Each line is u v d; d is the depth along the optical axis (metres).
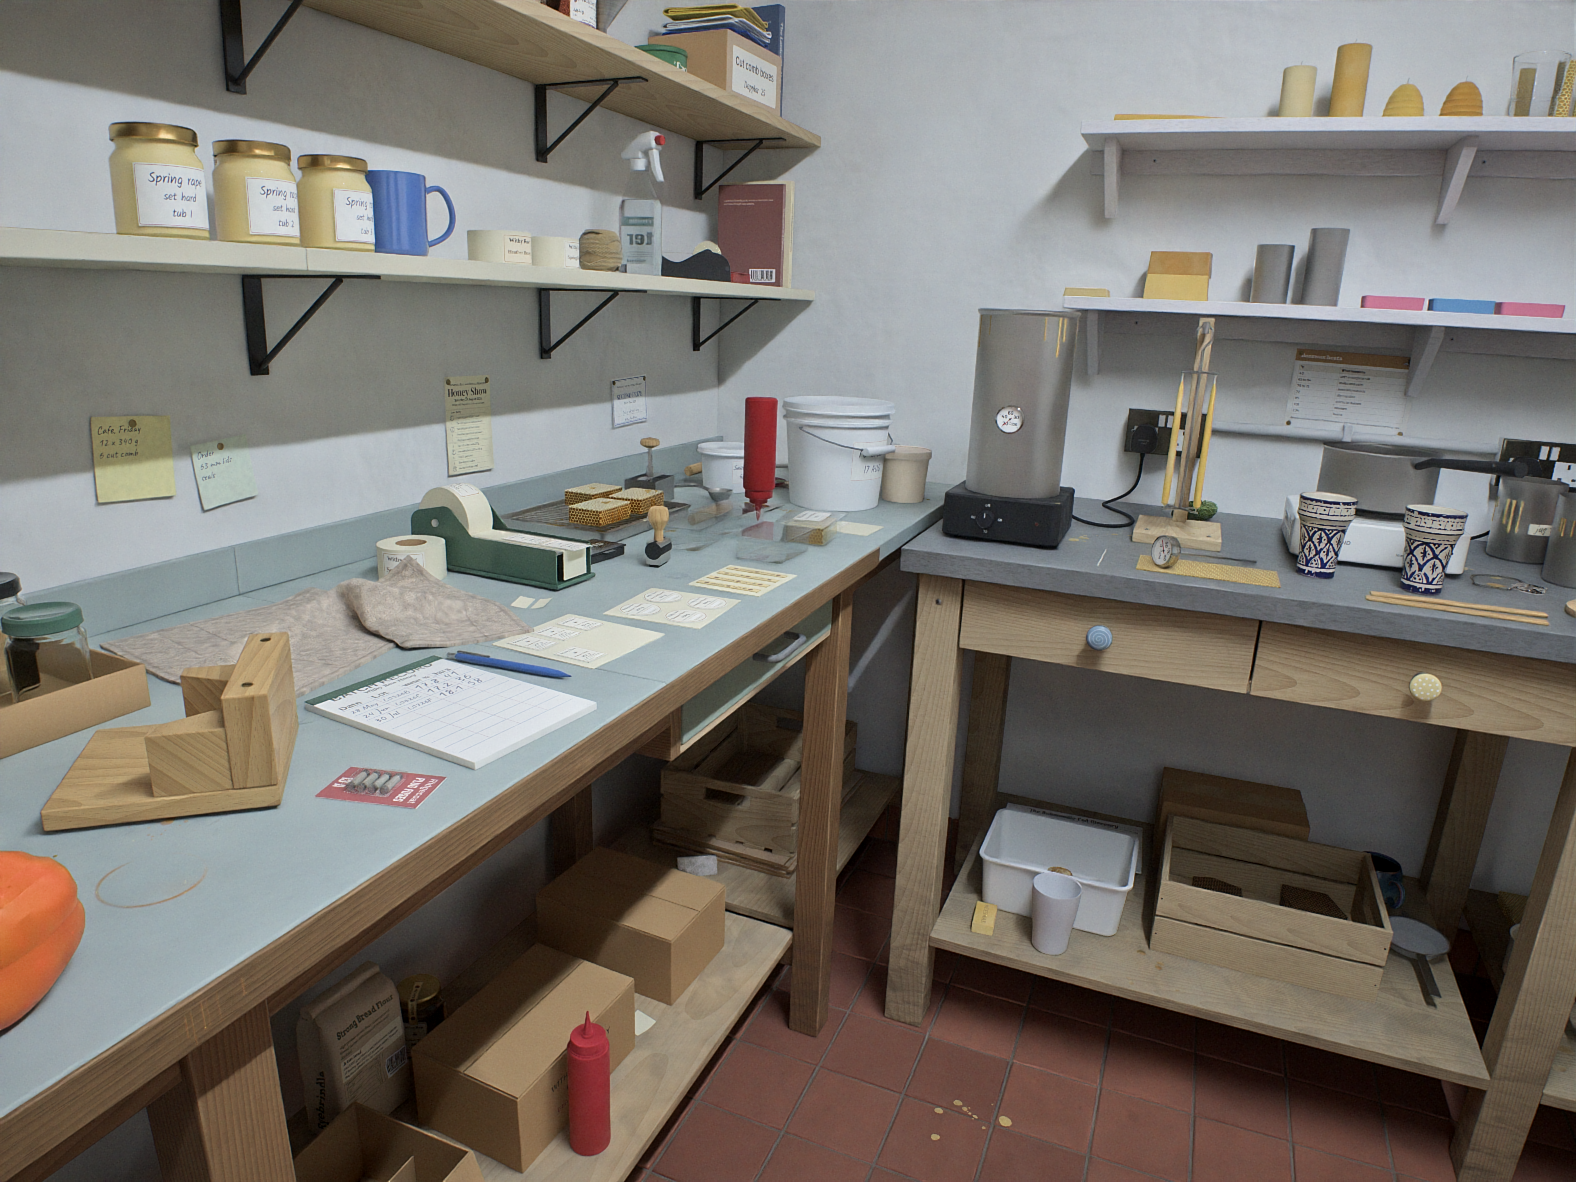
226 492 1.154
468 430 1.535
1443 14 1.601
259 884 0.596
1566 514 1.430
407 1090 1.305
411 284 1.383
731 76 1.744
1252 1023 1.520
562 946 1.593
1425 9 1.610
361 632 1.048
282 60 1.137
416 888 0.648
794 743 2.273
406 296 1.378
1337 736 1.947
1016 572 1.474
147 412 1.052
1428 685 1.282
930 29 1.938
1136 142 1.750
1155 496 1.982
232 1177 0.577
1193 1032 1.777
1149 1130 1.551
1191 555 1.475
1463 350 1.690
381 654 0.993
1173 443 1.610
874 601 2.287
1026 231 1.959
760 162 2.144
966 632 1.560
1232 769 2.048
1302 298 1.719
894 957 1.759
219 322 1.116
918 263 2.061
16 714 0.743
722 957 1.642
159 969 0.514
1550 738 1.264
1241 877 1.859
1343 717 1.935
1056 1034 1.766
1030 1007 1.841
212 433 1.130
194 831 0.651
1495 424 1.714
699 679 1.006
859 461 1.773
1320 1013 1.537
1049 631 1.506
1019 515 1.558
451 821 0.681
